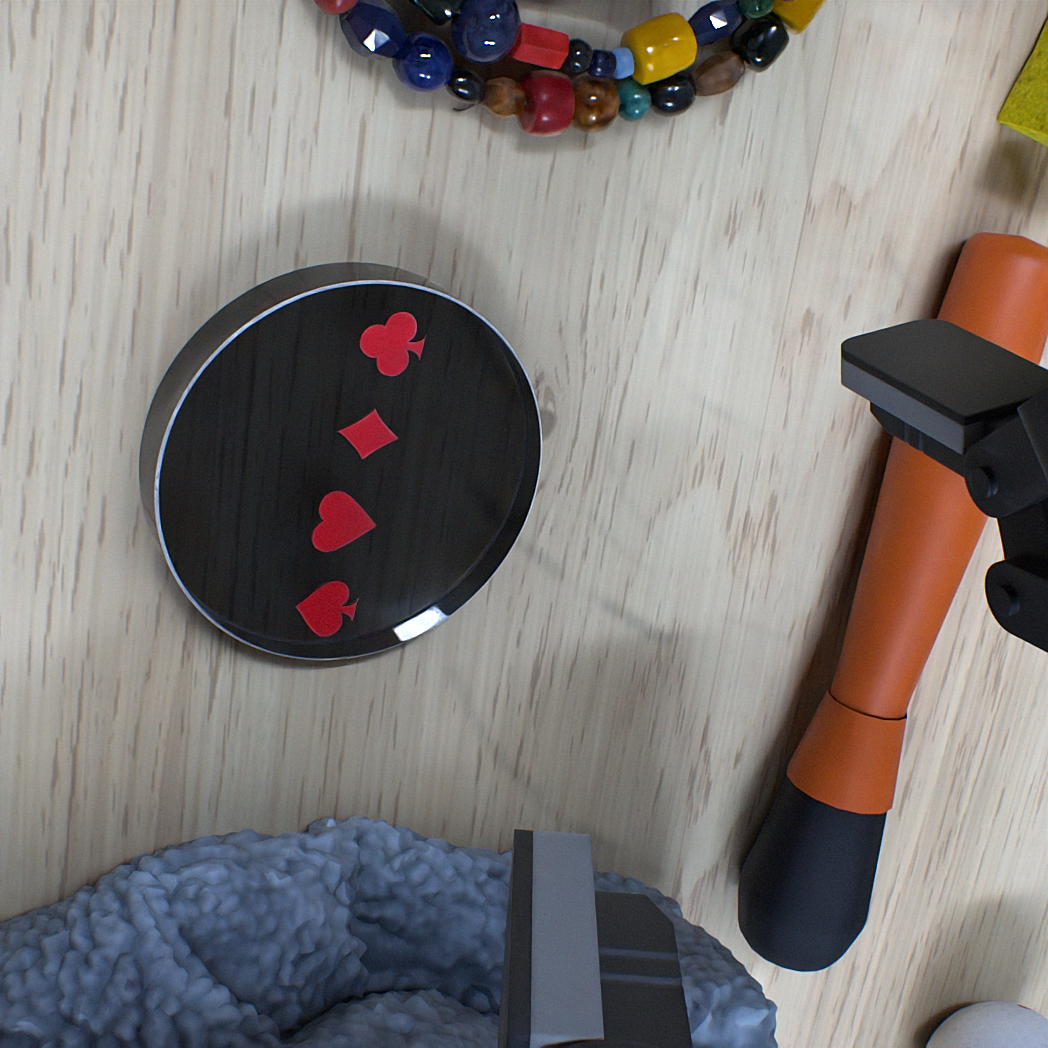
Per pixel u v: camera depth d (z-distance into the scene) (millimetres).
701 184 342
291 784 359
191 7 289
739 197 347
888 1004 467
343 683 355
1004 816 456
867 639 385
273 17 295
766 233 353
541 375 345
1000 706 439
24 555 315
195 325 311
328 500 321
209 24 291
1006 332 361
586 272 340
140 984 302
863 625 386
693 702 396
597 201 334
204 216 304
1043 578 260
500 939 365
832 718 393
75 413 308
